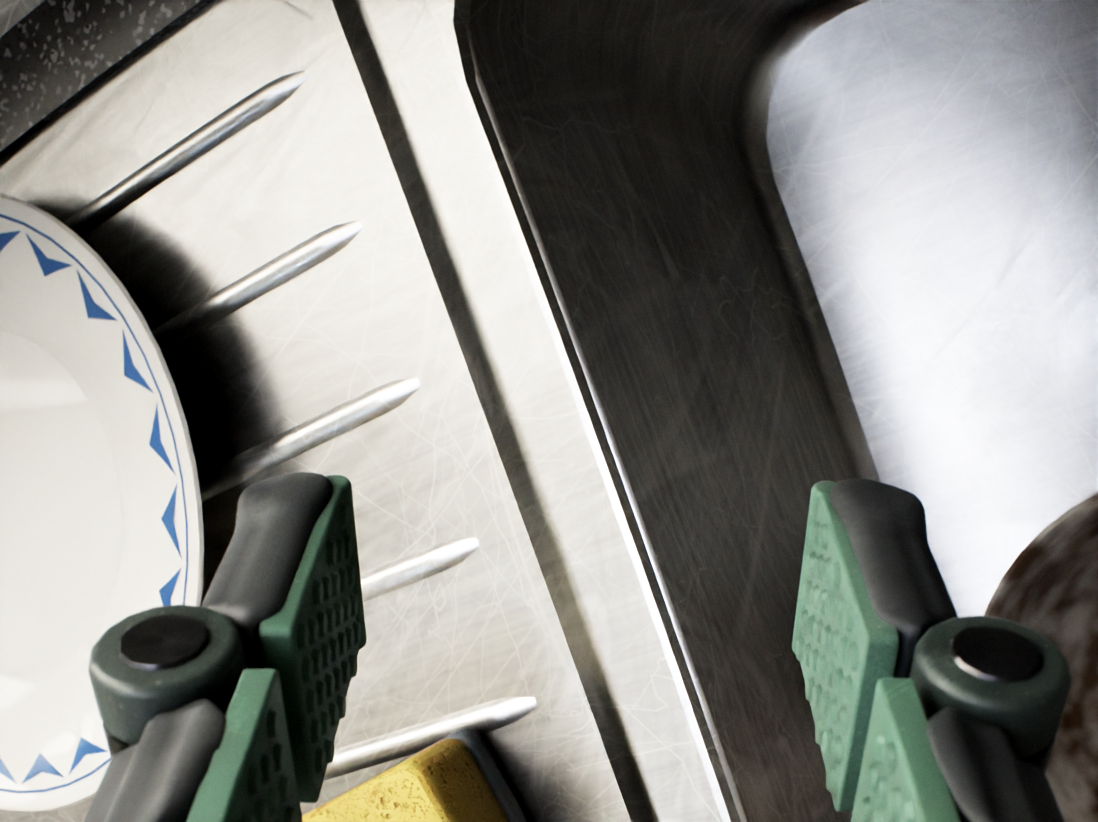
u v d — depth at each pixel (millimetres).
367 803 352
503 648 363
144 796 119
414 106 319
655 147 393
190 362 379
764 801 355
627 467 331
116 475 394
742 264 430
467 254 326
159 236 370
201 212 362
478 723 370
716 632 352
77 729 419
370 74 325
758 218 454
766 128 455
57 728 425
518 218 318
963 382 454
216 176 356
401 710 383
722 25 412
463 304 332
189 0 338
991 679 128
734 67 436
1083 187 416
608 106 370
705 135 428
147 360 360
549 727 364
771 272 451
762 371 422
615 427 330
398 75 318
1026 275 434
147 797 118
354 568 165
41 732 429
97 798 128
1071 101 408
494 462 347
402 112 321
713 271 407
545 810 373
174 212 366
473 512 354
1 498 417
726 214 429
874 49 430
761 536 391
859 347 466
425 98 317
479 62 313
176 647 132
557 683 359
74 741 419
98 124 367
